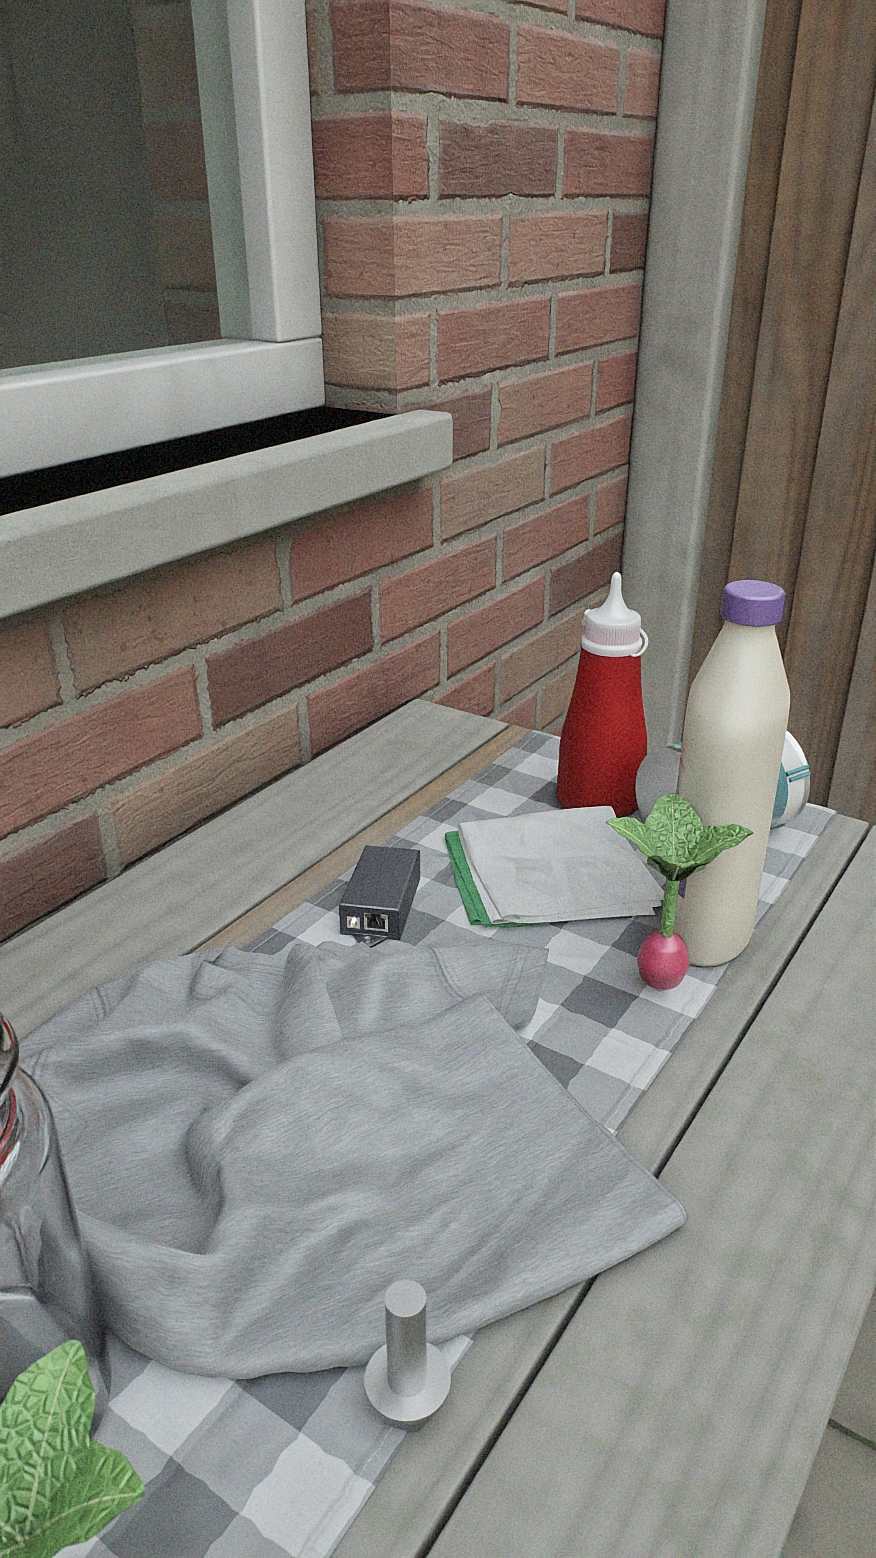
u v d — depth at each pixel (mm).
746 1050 630
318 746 988
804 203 1188
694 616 1455
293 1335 455
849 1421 1287
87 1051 590
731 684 618
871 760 1399
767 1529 403
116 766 787
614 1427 437
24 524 637
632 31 1117
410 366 953
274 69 841
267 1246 489
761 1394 449
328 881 787
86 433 785
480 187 970
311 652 943
